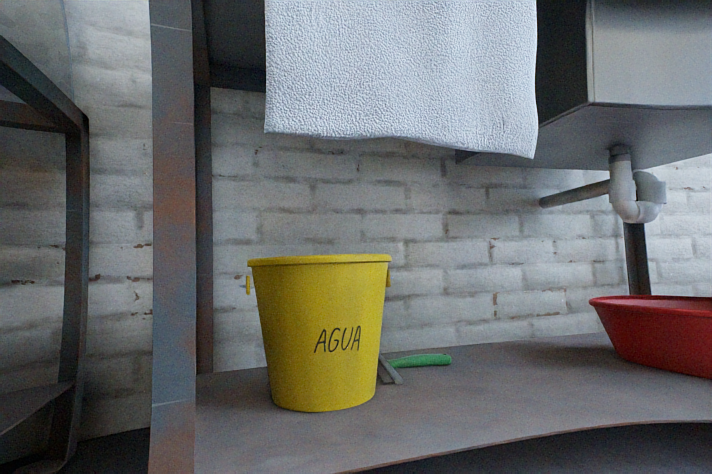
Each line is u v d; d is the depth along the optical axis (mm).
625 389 731
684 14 770
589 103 707
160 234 418
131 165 973
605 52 719
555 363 911
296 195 1088
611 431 850
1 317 881
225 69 964
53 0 892
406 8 450
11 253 893
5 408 734
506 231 1290
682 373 840
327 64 412
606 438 818
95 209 947
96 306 927
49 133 935
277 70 397
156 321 410
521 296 1287
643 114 781
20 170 914
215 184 1027
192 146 434
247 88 1000
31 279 901
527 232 1316
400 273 1169
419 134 440
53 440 846
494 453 751
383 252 1154
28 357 888
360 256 647
